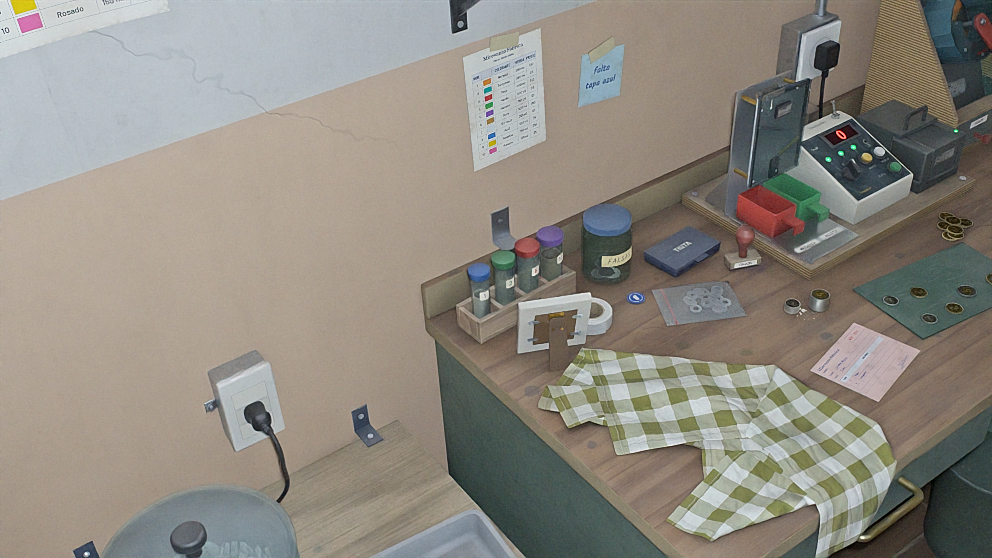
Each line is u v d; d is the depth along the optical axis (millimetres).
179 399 1262
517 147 1396
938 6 1607
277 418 1318
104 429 1218
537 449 1310
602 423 1235
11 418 1139
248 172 1168
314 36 1136
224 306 1236
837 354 1320
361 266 1334
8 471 1168
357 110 1216
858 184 1517
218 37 1071
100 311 1141
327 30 1142
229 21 1070
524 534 1454
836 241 1483
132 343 1185
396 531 1325
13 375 1116
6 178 1011
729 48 1561
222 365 1271
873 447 1178
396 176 1298
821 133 1570
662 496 1146
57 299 1104
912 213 1535
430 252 1395
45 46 974
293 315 1306
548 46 1345
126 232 1114
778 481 1152
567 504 1299
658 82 1503
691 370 1292
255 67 1112
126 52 1022
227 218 1181
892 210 1544
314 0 1116
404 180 1308
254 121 1142
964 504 1870
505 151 1386
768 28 1594
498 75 1316
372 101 1223
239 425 1285
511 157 1400
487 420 1407
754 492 1141
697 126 1604
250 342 1285
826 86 1759
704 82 1564
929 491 2134
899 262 1470
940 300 1394
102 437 1222
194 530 1004
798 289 1431
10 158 1004
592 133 1472
